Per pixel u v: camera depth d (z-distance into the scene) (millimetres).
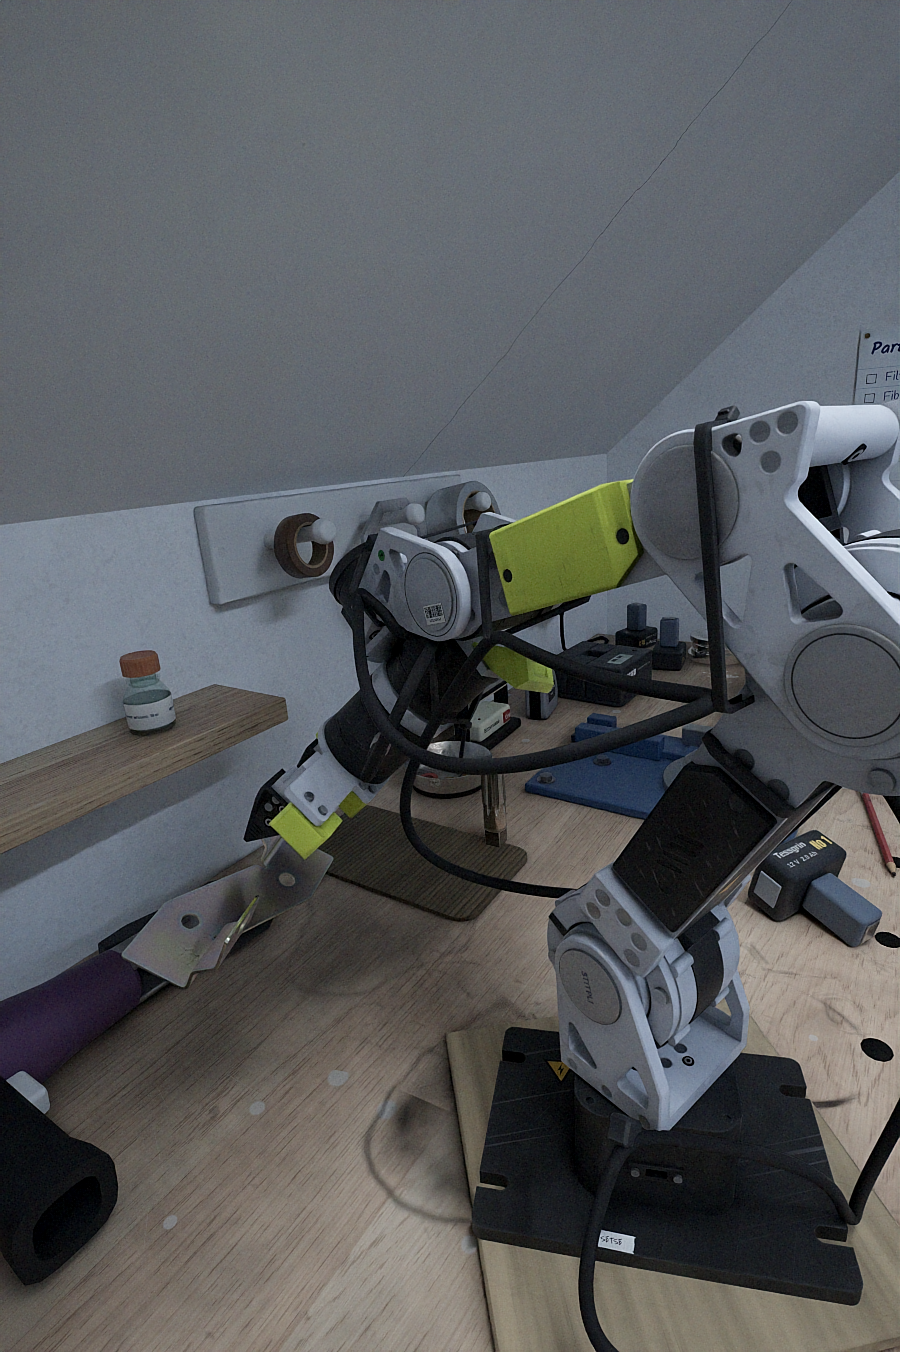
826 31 591
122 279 384
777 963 518
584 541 270
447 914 596
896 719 190
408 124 413
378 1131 411
